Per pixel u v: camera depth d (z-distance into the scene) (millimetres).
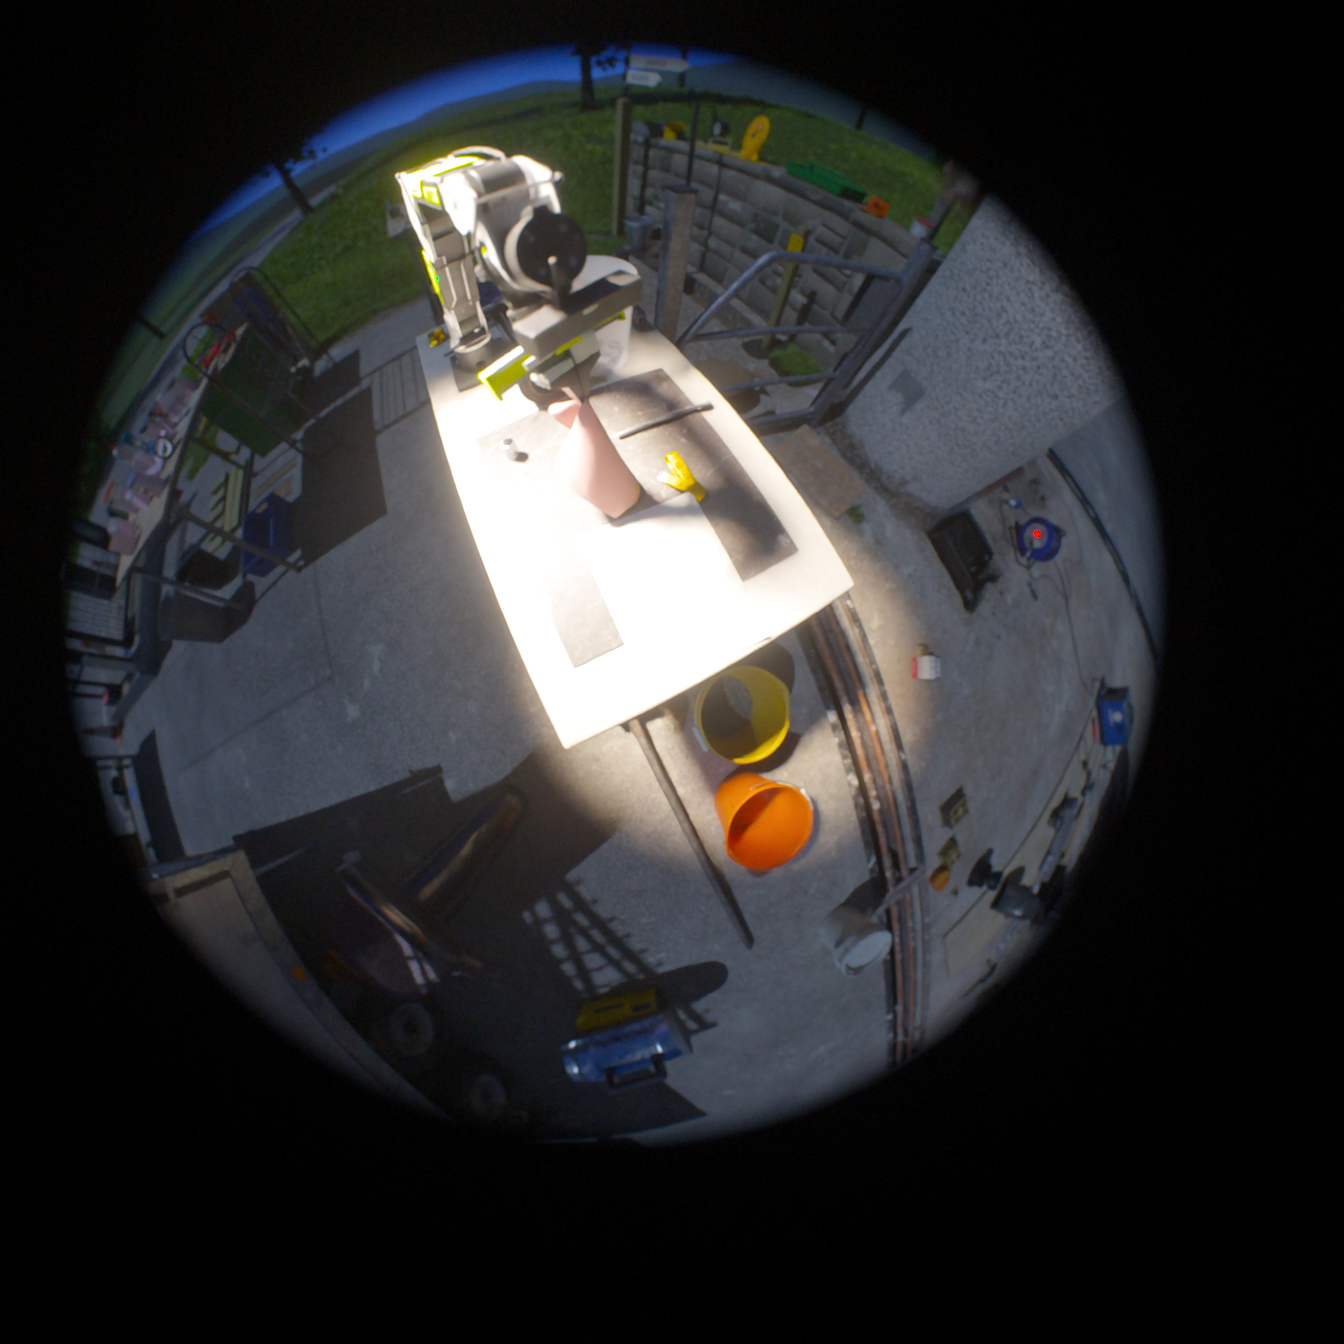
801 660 1181
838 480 1353
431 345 664
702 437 562
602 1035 609
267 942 393
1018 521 1329
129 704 1036
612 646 476
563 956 903
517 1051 712
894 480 1286
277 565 1333
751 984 827
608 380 606
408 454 1455
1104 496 1457
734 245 1451
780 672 1173
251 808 1008
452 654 1213
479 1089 470
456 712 1159
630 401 586
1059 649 1107
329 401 1621
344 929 593
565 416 394
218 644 1229
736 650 473
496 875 1000
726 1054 684
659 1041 563
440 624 1242
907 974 826
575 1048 563
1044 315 297
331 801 1053
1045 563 1255
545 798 1081
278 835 984
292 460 1504
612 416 577
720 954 887
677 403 584
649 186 1565
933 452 1018
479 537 526
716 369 1272
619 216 1838
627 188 1724
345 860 506
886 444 1203
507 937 924
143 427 572
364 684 1184
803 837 792
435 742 1130
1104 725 837
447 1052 670
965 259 445
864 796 1343
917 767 1043
